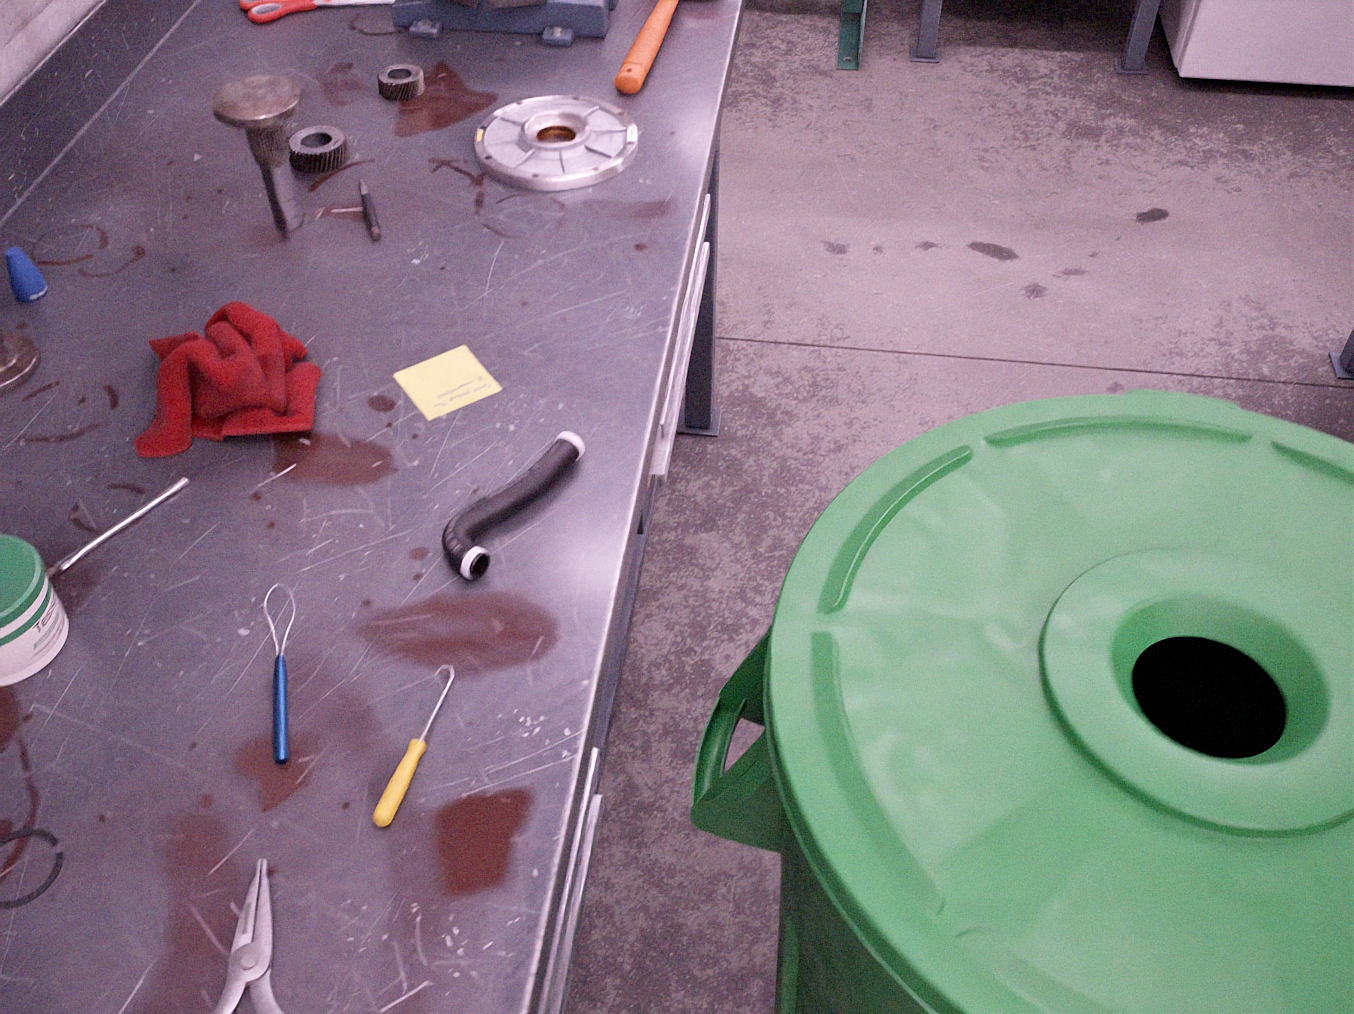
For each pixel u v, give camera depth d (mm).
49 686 951
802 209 2976
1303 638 992
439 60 1641
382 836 864
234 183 1437
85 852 856
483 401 1175
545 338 1240
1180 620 1027
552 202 1408
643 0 1762
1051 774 923
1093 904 853
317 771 899
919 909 851
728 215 2960
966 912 849
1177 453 1159
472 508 1046
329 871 846
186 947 809
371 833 865
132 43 1609
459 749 912
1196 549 1077
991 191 3028
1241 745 1409
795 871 1058
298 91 1278
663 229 1371
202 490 1095
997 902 854
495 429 1149
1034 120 3260
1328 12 3162
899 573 1059
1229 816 883
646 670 2046
